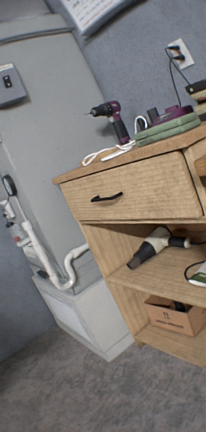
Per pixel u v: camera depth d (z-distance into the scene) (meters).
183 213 0.620
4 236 1.624
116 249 1.195
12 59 1.058
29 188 1.108
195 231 1.209
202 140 0.571
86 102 1.256
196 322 1.056
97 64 1.222
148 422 0.783
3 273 1.611
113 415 0.891
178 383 0.939
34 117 1.121
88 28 1.035
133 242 1.244
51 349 1.534
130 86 1.145
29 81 1.106
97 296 1.228
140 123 1.074
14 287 1.644
